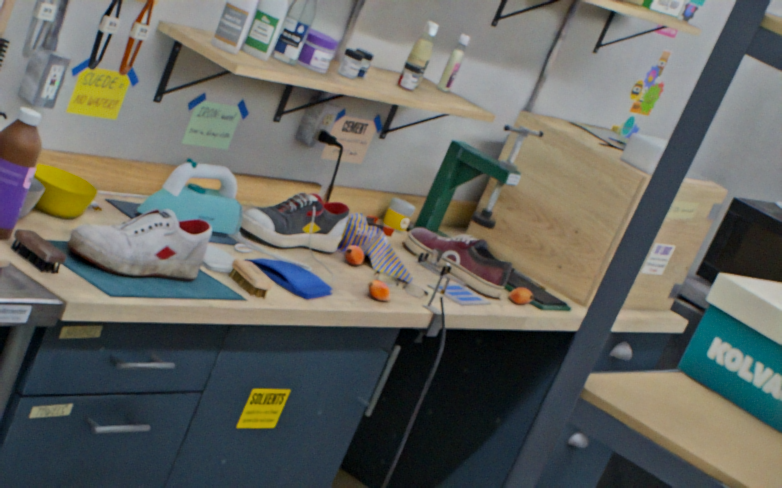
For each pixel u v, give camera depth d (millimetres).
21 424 3393
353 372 4140
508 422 5008
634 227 2065
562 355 4905
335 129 4565
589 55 5265
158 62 3987
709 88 2007
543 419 2143
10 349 3279
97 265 3486
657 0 5052
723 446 2122
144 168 4095
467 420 5080
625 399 2140
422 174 4952
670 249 5071
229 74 4176
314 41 4101
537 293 4726
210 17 4035
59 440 3498
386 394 5225
